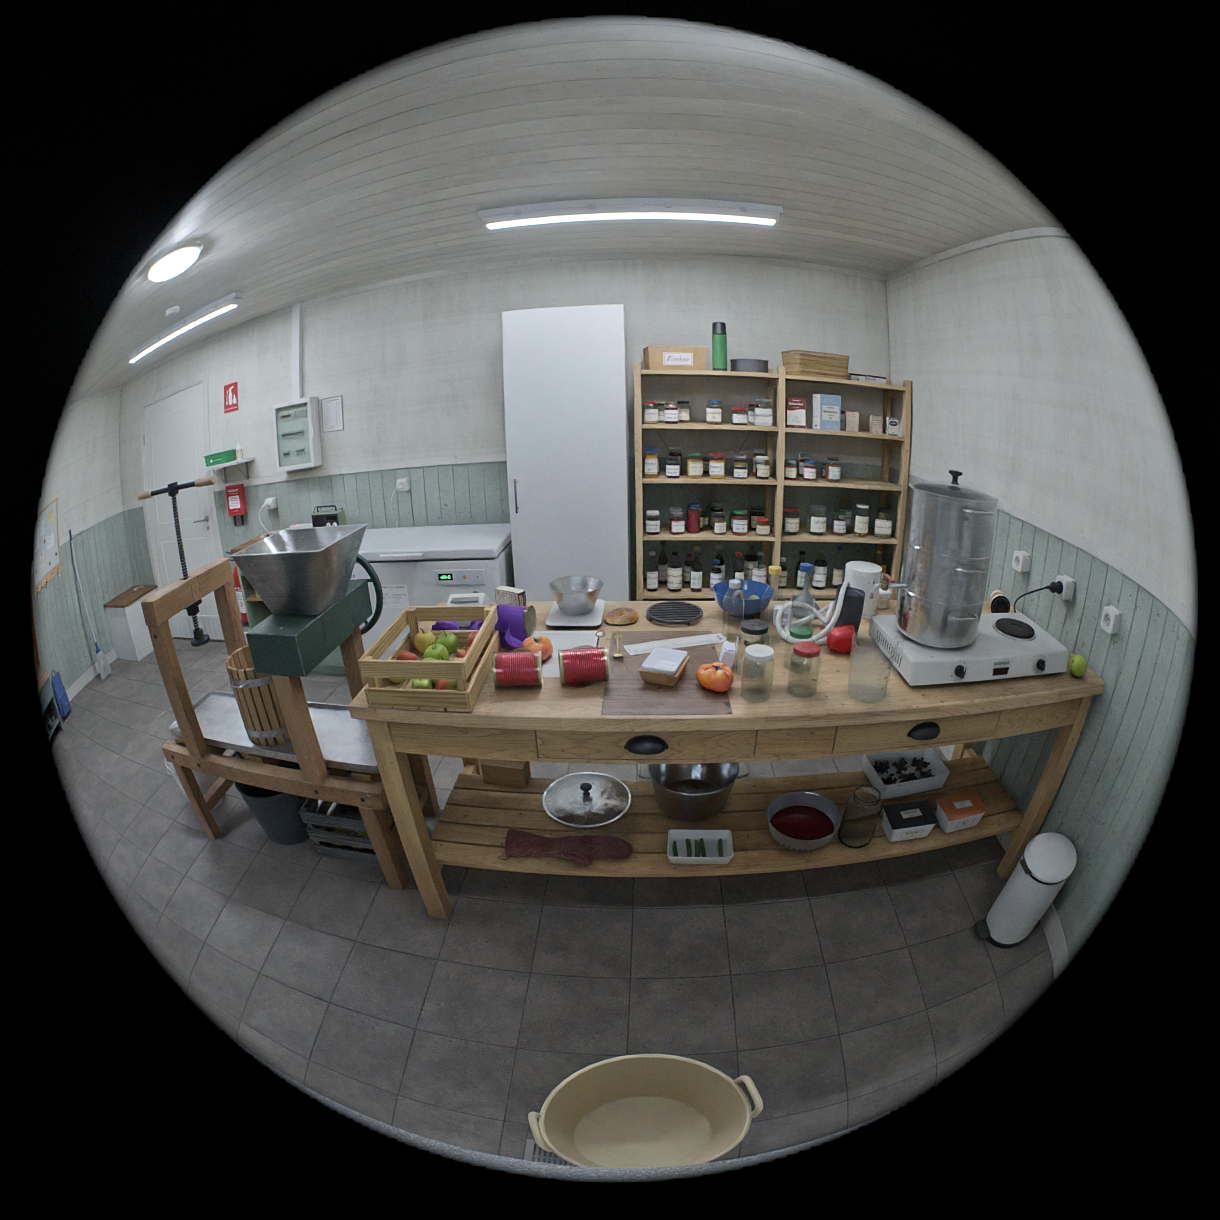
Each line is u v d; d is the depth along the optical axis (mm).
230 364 2998
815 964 1388
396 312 2906
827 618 1556
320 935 1448
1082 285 941
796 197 1667
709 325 2885
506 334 2490
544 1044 1167
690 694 1350
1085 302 980
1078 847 1159
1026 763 1642
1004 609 1688
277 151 782
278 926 1434
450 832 1722
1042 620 1619
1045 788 1370
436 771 2419
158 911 1220
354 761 1654
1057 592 1447
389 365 3022
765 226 2115
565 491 2746
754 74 743
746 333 2887
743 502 3221
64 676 2445
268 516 3373
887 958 1343
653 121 1118
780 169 1405
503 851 1650
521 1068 1074
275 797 1741
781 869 1546
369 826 1610
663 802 1787
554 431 2647
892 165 1134
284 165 919
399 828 1465
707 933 1570
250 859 1721
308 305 2857
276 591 1482
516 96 910
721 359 2667
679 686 1389
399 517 3348
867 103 732
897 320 2652
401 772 1398
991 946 1229
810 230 2078
